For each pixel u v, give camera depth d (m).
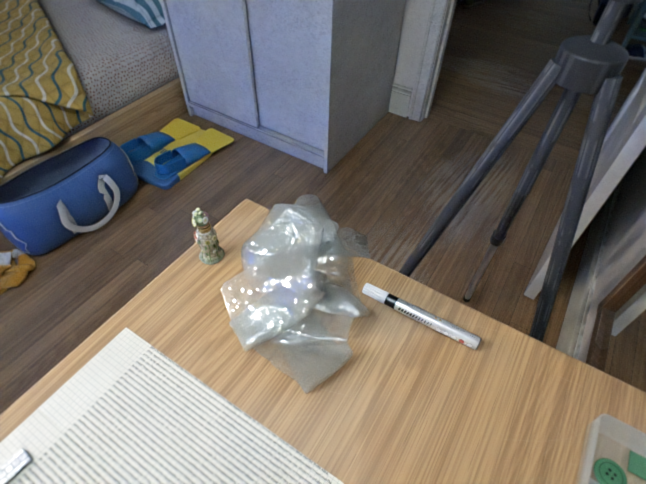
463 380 0.428
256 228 0.564
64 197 1.413
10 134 1.472
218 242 0.510
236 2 1.509
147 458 0.374
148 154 1.807
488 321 0.475
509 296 1.401
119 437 0.385
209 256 0.515
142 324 0.464
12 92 1.450
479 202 1.708
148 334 0.456
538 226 1.623
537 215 1.663
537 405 0.413
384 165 1.857
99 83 1.691
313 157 1.821
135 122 1.870
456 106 2.199
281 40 1.540
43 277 1.417
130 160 1.759
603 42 0.509
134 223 1.592
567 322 1.289
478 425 0.399
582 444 0.389
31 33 1.774
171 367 0.431
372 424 0.398
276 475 0.367
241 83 1.760
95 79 1.673
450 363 0.440
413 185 1.770
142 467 0.369
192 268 0.517
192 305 0.482
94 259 1.472
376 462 0.376
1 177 1.477
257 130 1.883
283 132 1.851
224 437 0.387
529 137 2.023
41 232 1.391
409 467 0.373
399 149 1.938
